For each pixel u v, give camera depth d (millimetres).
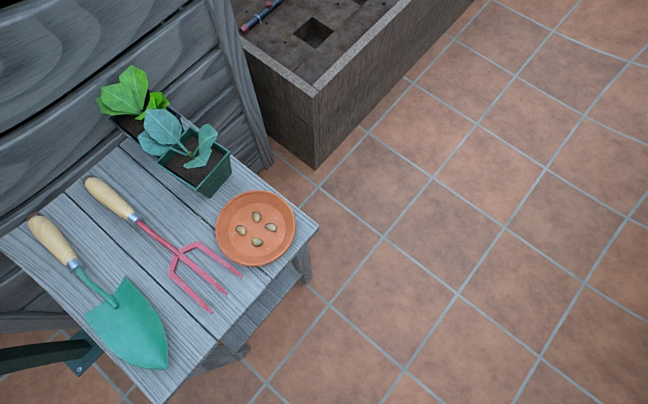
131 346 514
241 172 623
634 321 1139
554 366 1091
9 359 846
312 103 921
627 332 1128
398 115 1389
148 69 641
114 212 578
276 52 986
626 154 1333
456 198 1273
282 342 1109
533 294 1162
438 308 1146
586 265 1194
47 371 1083
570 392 1069
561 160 1325
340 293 1159
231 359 898
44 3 477
